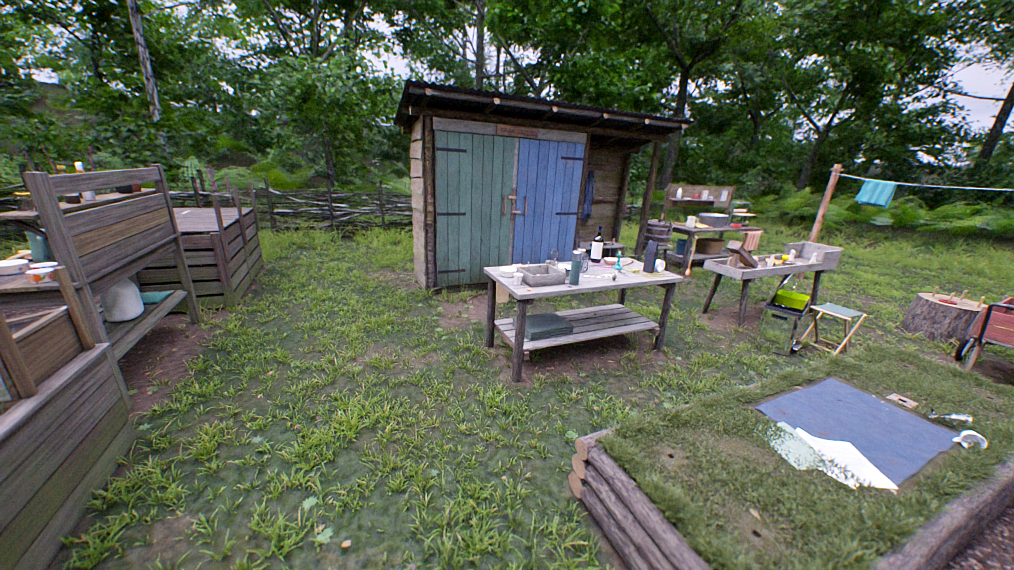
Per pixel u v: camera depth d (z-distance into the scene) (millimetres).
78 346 1750
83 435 1650
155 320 2701
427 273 4336
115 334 2474
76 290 1941
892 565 1259
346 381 2668
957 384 2389
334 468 1928
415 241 4702
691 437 1774
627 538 1531
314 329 3419
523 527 1666
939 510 1431
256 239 4929
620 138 5386
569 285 2723
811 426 1913
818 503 1433
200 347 3001
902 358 2726
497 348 3273
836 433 1880
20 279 1925
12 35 18950
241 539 1552
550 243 4855
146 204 2703
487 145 4071
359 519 1668
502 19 9383
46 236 1837
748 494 1475
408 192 9361
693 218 6046
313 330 3399
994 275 7018
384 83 7785
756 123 19406
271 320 3545
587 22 8545
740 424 1882
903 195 12490
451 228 4218
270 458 1967
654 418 1839
